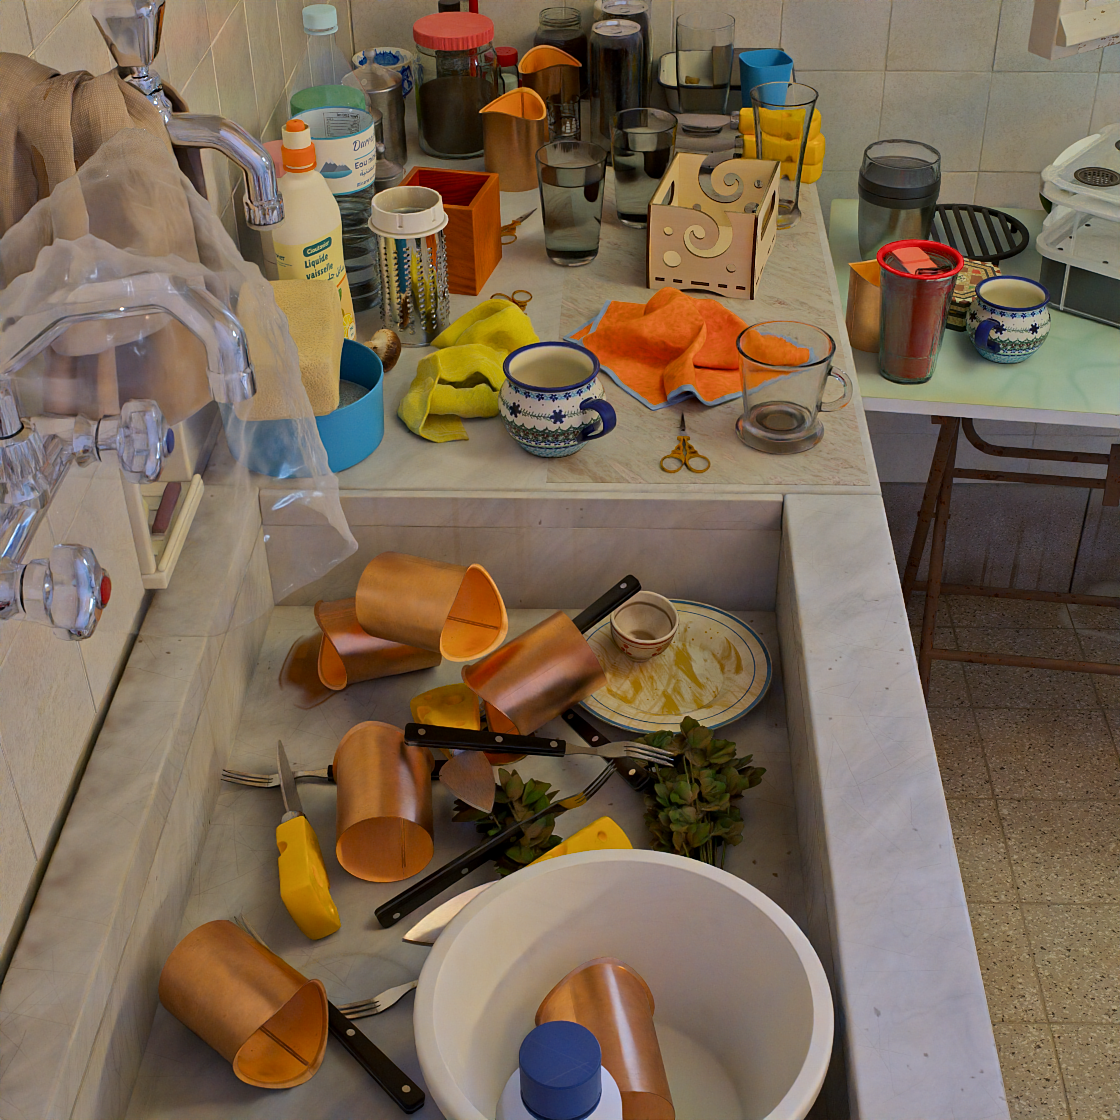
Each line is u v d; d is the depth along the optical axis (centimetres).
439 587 133.9
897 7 226.4
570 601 155.5
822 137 202.8
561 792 136.1
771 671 145.3
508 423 151.0
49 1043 100.1
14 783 106.7
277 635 153.4
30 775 109.5
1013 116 235.0
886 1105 96.2
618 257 187.4
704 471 150.9
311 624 154.7
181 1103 112.0
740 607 155.1
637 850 113.2
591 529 150.4
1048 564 280.8
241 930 116.5
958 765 251.2
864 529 143.7
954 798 245.7
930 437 267.7
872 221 213.2
